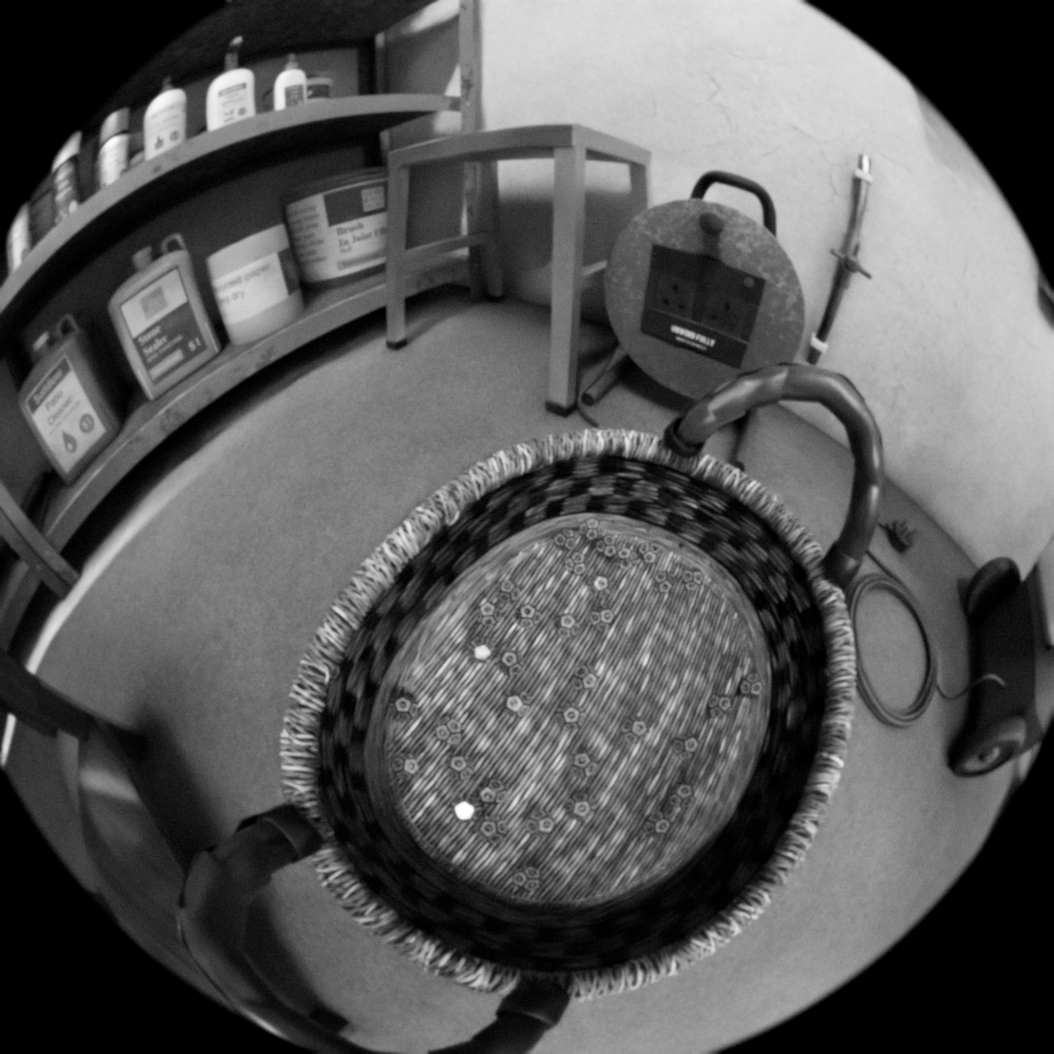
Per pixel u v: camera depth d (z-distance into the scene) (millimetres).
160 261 296
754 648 285
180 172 233
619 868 174
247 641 297
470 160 466
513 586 317
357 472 450
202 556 361
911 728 182
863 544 175
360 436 497
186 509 413
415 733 251
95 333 312
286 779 131
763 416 536
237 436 520
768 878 86
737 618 307
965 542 314
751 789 188
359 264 657
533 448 288
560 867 178
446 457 463
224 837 156
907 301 258
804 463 462
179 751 201
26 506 221
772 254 264
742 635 295
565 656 294
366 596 212
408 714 246
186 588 329
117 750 119
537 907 155
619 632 307
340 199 516
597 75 318
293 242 589
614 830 196
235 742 227
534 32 265
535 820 192
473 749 245
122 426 391
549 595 333
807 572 224
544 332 705
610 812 207
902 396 353
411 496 422
